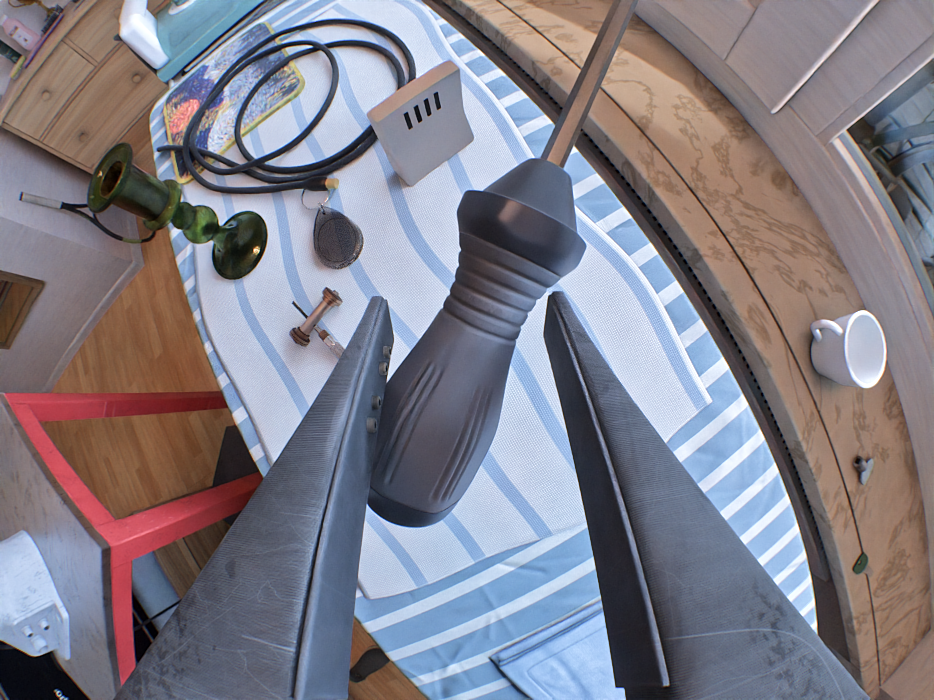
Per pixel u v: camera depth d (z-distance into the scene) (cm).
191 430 119.5
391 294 26.1
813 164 23.9
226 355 26.8
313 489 5.3
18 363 99.6
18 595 17.0
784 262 26.8
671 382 24.0
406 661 23.4
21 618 15.6
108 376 126.4
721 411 23.5
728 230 27.5
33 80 46.9
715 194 27.9
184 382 121.6
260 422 26.0
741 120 28.3
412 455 9.1
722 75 27.1
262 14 33.5
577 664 22.1
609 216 25.5
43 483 23.9
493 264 8.5
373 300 9.8
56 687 35.2
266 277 27.2
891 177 50.6
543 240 7.9
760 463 22.8
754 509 22.5
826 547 25.4
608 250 25.2
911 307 19.9
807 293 26.3
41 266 83.3
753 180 27.7
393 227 26.6
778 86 21.1
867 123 37.5
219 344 27.0
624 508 5.1
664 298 24.6
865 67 13.3
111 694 20.8
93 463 123.7
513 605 23.4
